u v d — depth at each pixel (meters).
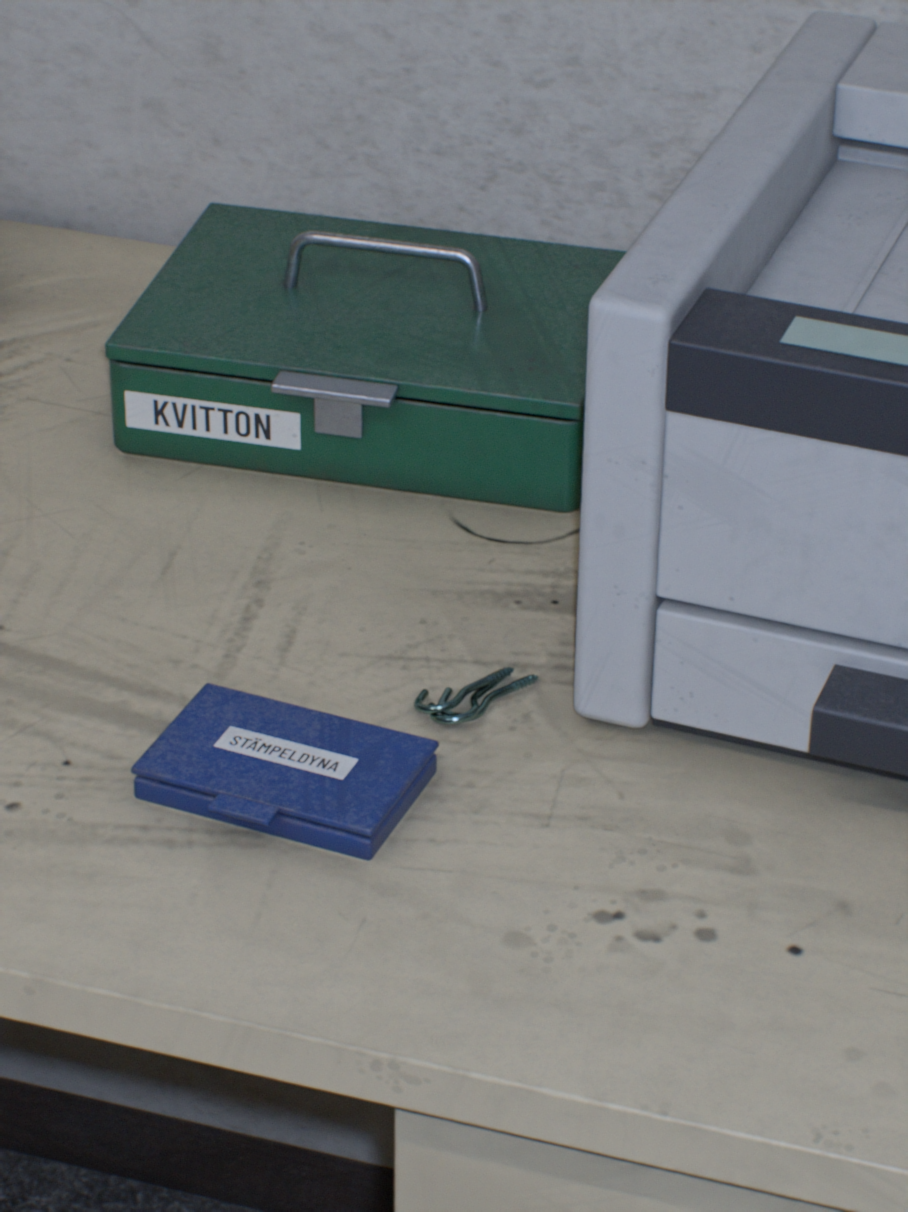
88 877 1.250
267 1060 1.180
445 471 1.498
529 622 1.415
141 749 1.326
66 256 1.730
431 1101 1.165
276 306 1.543
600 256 1.595
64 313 1.671
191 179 1.737
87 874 1.251
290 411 1.502
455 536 1.478
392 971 1.201
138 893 1.241
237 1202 2.158
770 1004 1.187
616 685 1.321
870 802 1.299
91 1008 1.196
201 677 1.373
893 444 1.212
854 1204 1.125
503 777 1.312
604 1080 1.149
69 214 1.775
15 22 1.720
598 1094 1.142
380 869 1.256
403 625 1.411
